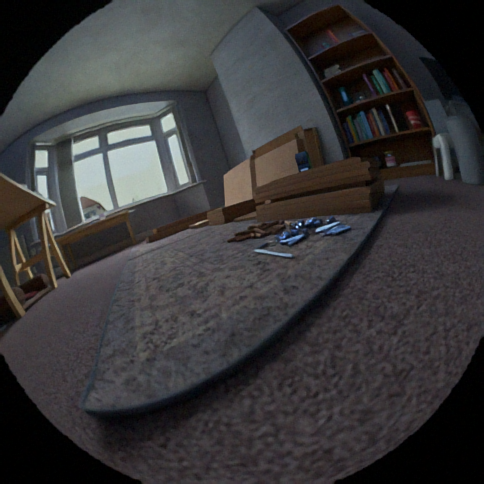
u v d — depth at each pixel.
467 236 0.084
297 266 0.220
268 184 0.620
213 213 1.090
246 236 0.461
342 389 0.060
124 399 0.066
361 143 1.038
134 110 2.105
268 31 0.921
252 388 0.083
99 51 0.696
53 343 0.137
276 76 1.210
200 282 0.266
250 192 1.855
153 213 2.614
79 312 0.260
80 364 0.106
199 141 2.624
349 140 1.135
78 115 1.435
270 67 1.194
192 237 0.851
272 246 0.337
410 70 0.403
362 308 0.114
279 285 0.189
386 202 0.374
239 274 0.255
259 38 1.043
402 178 0.838
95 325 0.199
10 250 0.474
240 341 0.122
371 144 1.119
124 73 1.353
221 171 2.865
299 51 0.989
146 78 1.688
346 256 0.196
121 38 0.700
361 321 0.102
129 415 0.059
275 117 1.462
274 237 0.396
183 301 0.216
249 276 0.238
